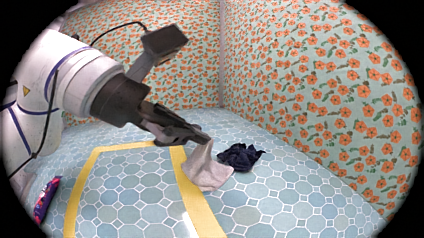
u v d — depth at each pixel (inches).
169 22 15.17
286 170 9.71
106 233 3.07
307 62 8.44
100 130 17.50
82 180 6.82
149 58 3.99
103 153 11.35
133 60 18.50
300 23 5.78
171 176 9.29
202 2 12.57
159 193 7.47
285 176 9.00
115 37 13.27
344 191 5.70
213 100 29.88
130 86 4.11
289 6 4.58
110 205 5.46
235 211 6.24
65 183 5.60
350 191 5.39
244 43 15.85
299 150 12.53
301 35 6.93
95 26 8.50
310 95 9.81
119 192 6.85
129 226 4.27
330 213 4.28
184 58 21.93
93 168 8.71
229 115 24.67
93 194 5.86
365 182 4.37
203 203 6.91
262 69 14.98
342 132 7.30
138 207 5.95
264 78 15.31
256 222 5.24
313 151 10.65
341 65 5.31
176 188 8.10
